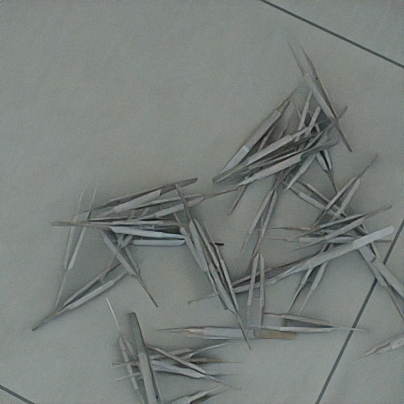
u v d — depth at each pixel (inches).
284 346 38.41
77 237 39.53
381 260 39.10
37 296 38.88
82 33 41.89
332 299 38.91
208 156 40.46
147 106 41.03
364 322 38.68
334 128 40.81
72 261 38.51
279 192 40.07
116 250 38.32
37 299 38.85
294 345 38.42
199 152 40.51
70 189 40.06
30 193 40.00
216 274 38.13
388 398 37.90
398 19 42.14
